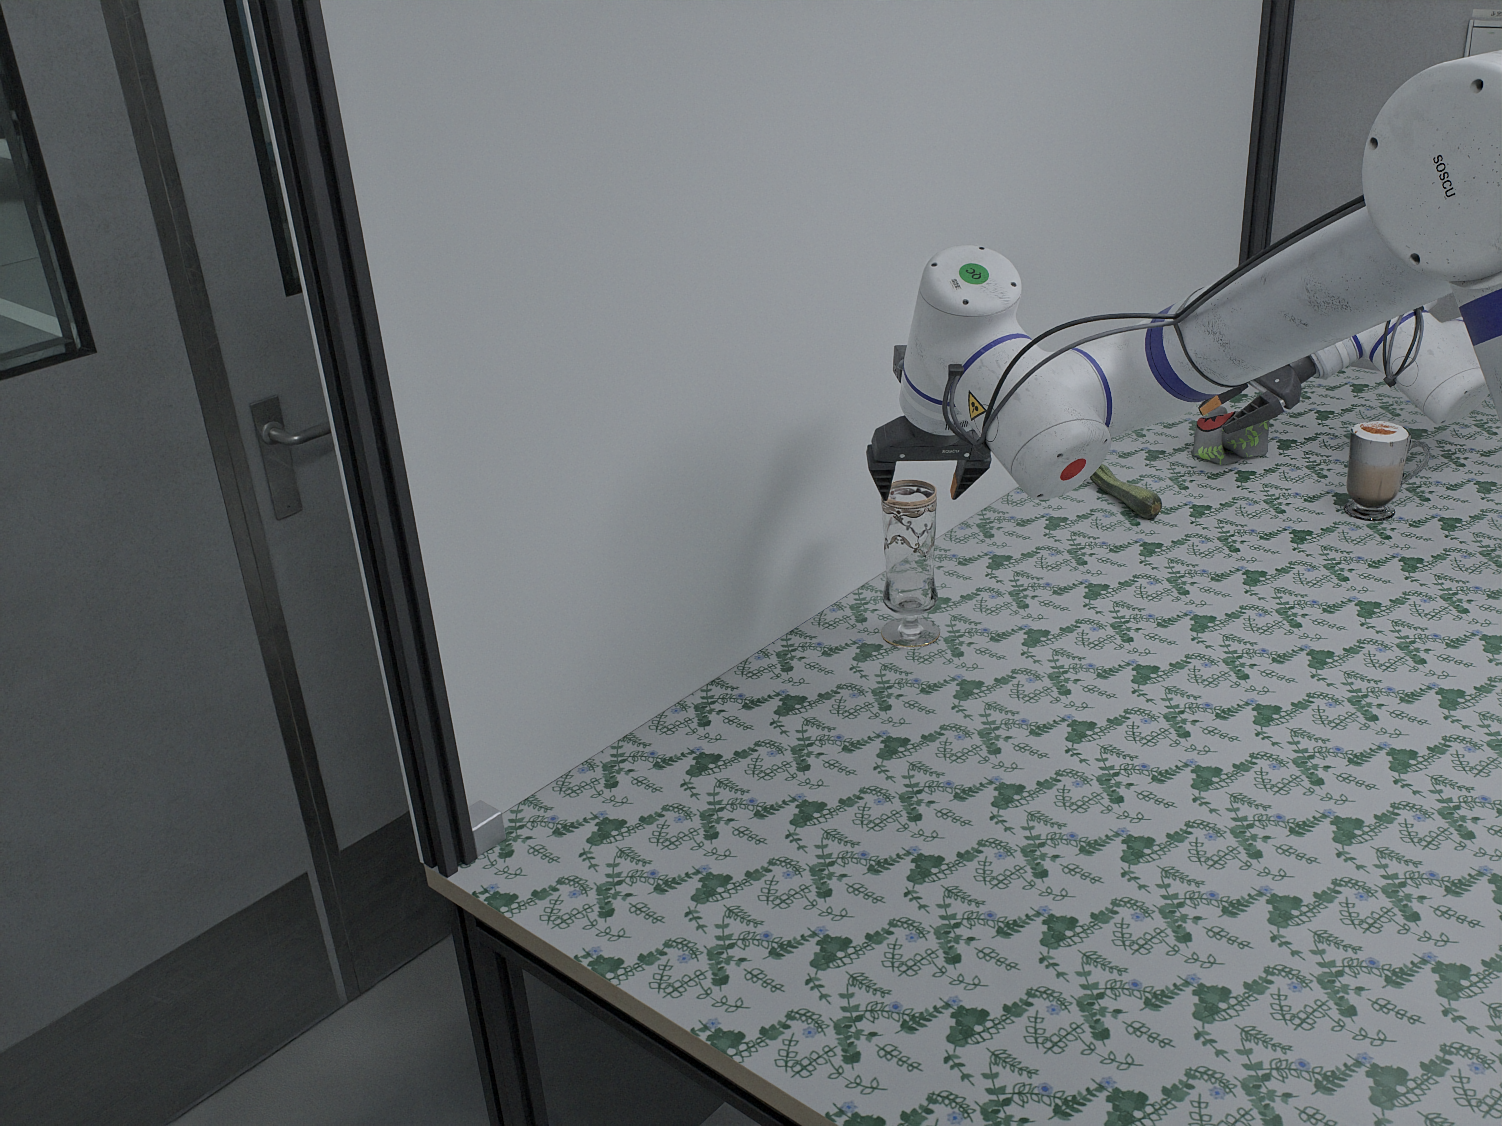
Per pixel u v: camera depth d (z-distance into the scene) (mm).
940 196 1873
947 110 1836
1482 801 1476
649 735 1677
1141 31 2150
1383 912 1340
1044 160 2040
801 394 1762
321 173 1156
